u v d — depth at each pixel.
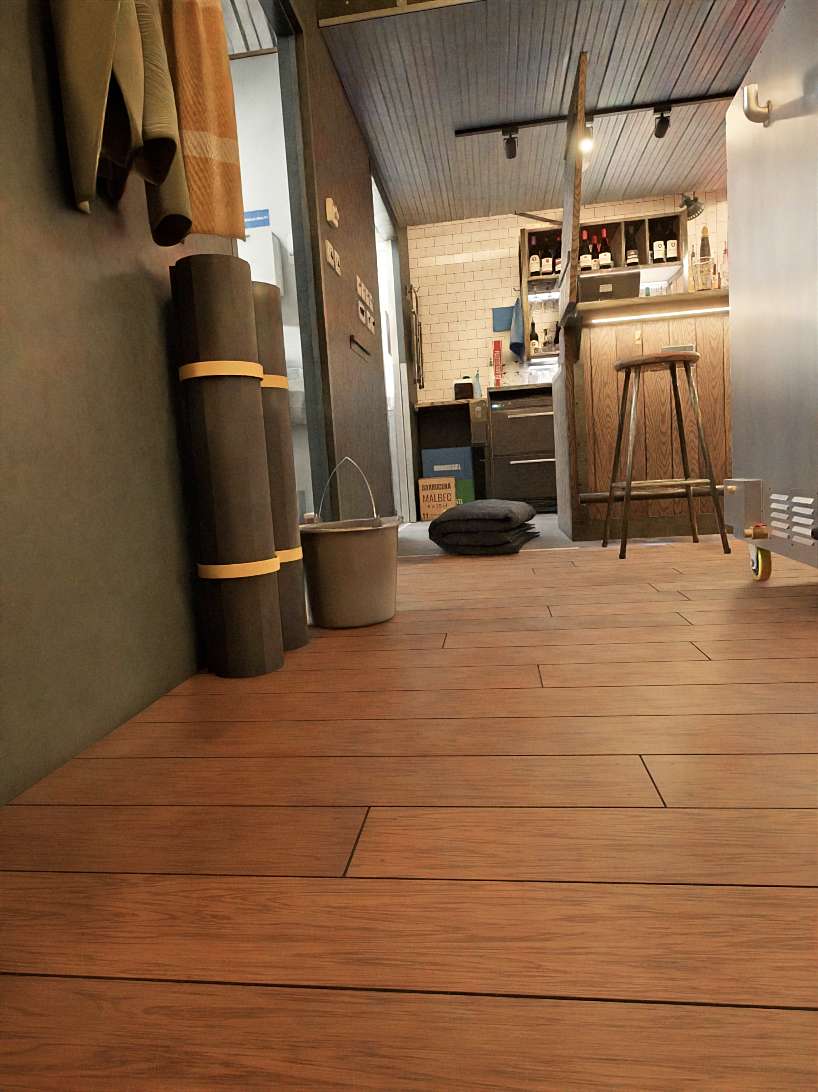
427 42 2.958
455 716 1.038
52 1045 0.466
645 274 5.139
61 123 1.026
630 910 0.565
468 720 1.018
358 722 1.041
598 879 0.610
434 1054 0.438
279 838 0.717
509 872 0.629
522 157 4.119
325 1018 0.473
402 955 0.530
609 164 4.303
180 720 1.103
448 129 3.722
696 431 3.113
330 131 2.903
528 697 1.102
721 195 5.292
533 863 0.641
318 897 0.611
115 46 0.985
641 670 1.203
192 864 0.679
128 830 0.756
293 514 1.516
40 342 0.951
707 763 0.825
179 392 1.368
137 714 1.148
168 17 1.343
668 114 3.720
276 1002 0.491
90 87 0.956
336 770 0.875
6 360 0.883
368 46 2.965
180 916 0.597
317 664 1.384
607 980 0.490
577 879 0.612
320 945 0.548
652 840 0.666
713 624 1.493
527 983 0.493
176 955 0.547
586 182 4.551
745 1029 0.441
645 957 0.511
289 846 0.700
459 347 5.691
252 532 1.308
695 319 3.069
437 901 0.594
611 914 0.561
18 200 0.922
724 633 1.412
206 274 1.246
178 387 1.365
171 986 0.514
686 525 3.161
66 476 0.993
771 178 1.570
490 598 1.967
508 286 5.584
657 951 0.516
